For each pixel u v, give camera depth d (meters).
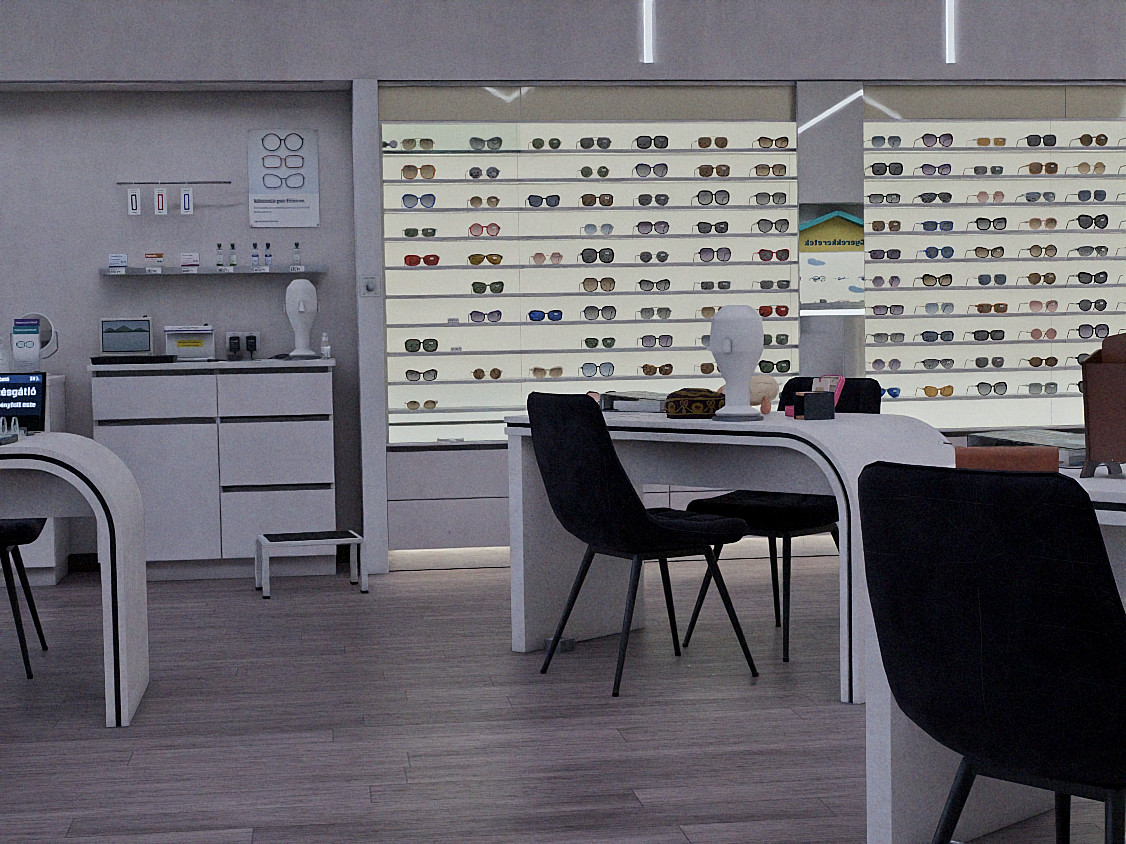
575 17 7.682
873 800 3.506
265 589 7.028
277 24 7.523
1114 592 2.418
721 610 6.572
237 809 4.005
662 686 5.248
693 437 5.296
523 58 7.662
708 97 7.815
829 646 5.828
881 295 8.131
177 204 7.870
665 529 5.141
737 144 8.009
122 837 3.802
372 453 7.638
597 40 7.699
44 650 6.005
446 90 7.667
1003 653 2.527
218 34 7.494
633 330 7.993
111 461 5.220
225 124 7.879
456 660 5.702
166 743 4.646
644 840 3.714
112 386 7.449
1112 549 3.271
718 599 6.826
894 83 7.892
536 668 5.549
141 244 7.859
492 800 4.042
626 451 5.657
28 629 6.426
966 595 2.547
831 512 5.675
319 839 3.762
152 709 5.058
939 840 2.767
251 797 4.104
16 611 5.566
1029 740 2.550
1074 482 2.407
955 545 2.545
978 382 8.211
